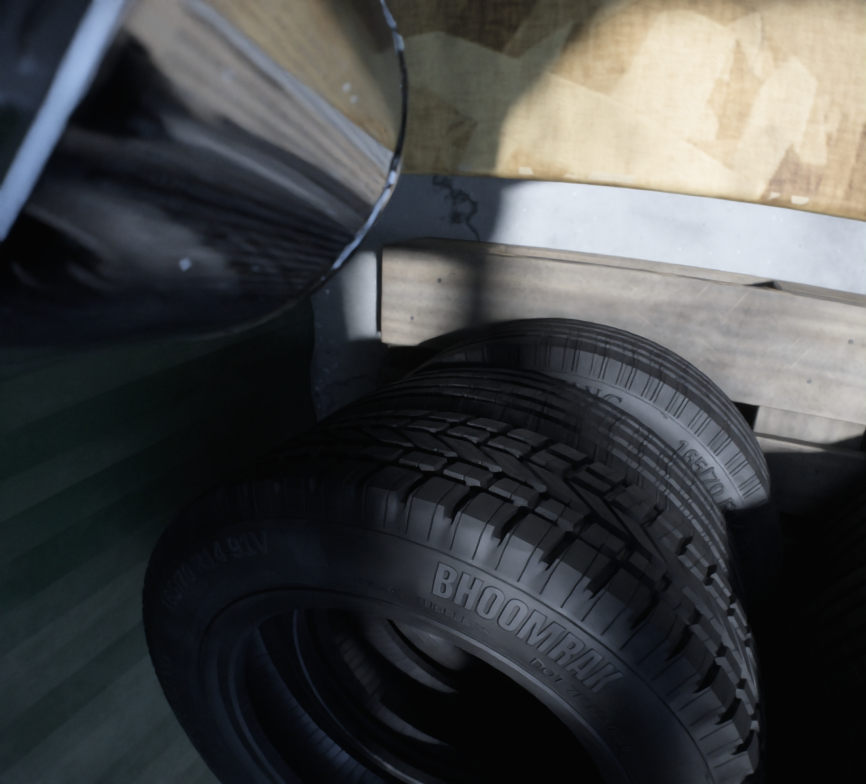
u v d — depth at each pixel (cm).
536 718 76.7
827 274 75.2
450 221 94.3
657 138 12.1
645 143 12.2
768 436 73.2
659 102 11.8
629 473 49.1
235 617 48.1
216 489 43.5
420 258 82.8
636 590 34.0
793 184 11.3
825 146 10.7
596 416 55.0
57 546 64.9
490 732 82.6
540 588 33.9
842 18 9.7
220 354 86.4
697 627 35.3
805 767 40.5
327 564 38.9
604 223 85.4
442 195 93.3
